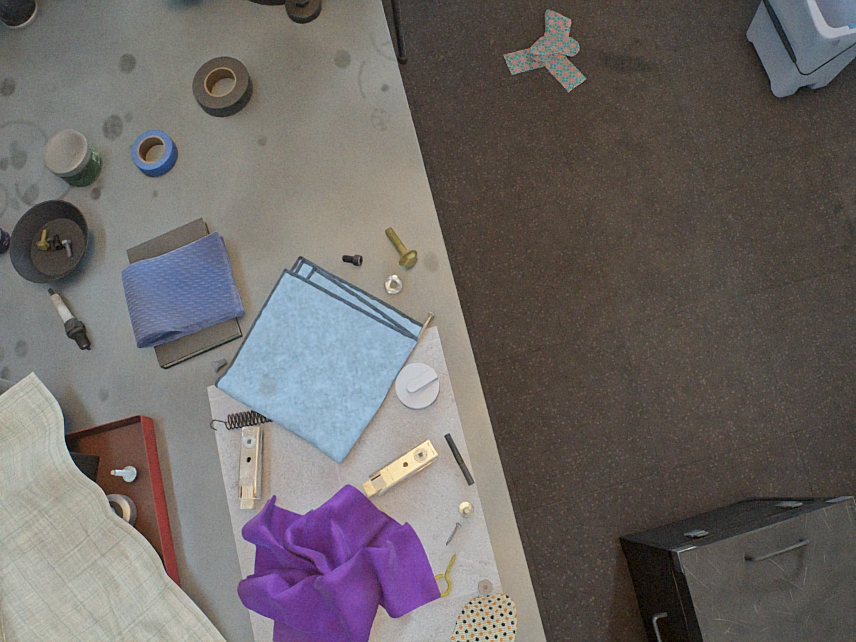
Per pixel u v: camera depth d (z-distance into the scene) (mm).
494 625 653
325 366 699
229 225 743
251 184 752
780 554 1197
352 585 634
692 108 1867
